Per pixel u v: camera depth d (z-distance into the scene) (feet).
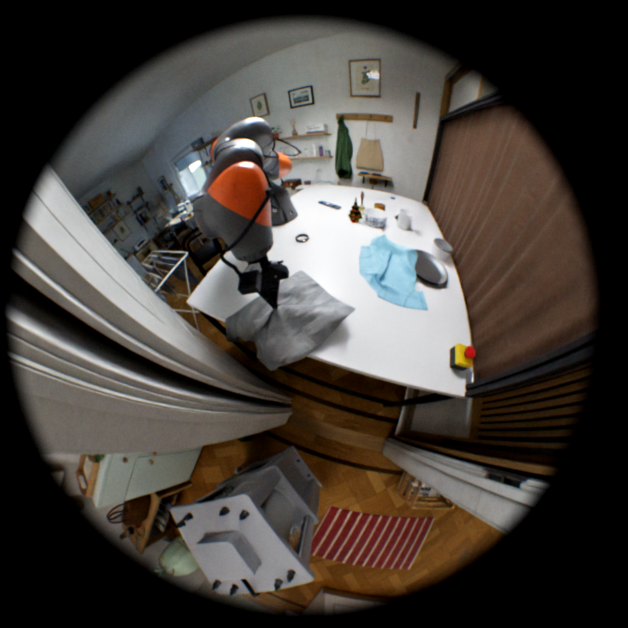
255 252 1.003
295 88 2.194
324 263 2.185
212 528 0.620
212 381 1.070
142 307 0.747
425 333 1.470
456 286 1.727
